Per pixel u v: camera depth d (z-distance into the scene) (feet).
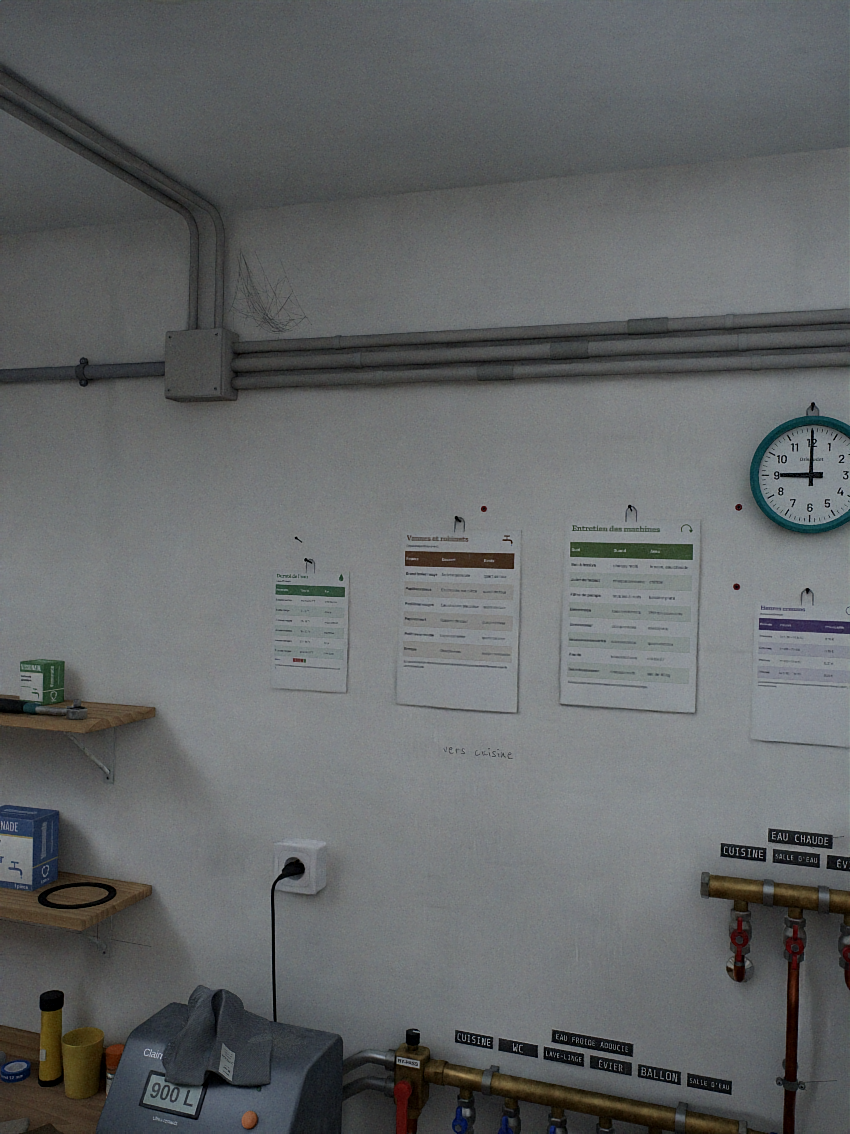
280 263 5.786
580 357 5.147
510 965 5.360
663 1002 5.097
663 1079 5.093
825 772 4.838
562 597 5.239
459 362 5.370
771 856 4.922
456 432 5.442
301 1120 4.938
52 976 6.345
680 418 5.052
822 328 4.831
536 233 5.290
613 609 5.152
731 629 4.977
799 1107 4.886
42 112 4.615
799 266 4.863
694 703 5.022
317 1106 5.111
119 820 6.172
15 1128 5.522
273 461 5.808
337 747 5.686
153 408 6.074
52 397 6.318
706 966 5.027
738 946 4.733
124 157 4.970
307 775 5.749
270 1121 4.879
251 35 3.884
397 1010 5.575
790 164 4.874
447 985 5.478
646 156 4.954
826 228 4.822
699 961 5.038
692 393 5.032
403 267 5.537
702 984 5.034
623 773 5.157
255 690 5.856
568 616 5.229
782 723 4.885
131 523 6.130
